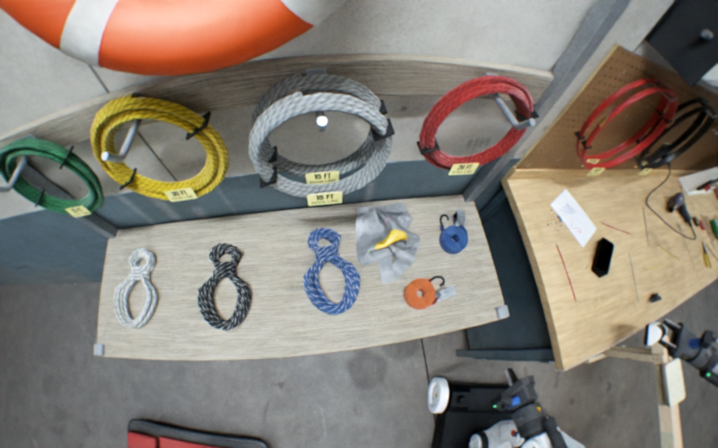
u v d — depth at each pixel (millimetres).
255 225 929
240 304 776
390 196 992
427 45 451
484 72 482
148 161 618
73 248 988
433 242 938
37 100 346
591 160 736
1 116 331
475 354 1268
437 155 625
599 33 347
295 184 583
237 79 438
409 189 962
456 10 382
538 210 883
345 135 671
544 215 876
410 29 418
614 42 401
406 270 893
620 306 742
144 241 877
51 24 164
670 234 895
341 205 977
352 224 950
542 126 695
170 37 240
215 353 749
